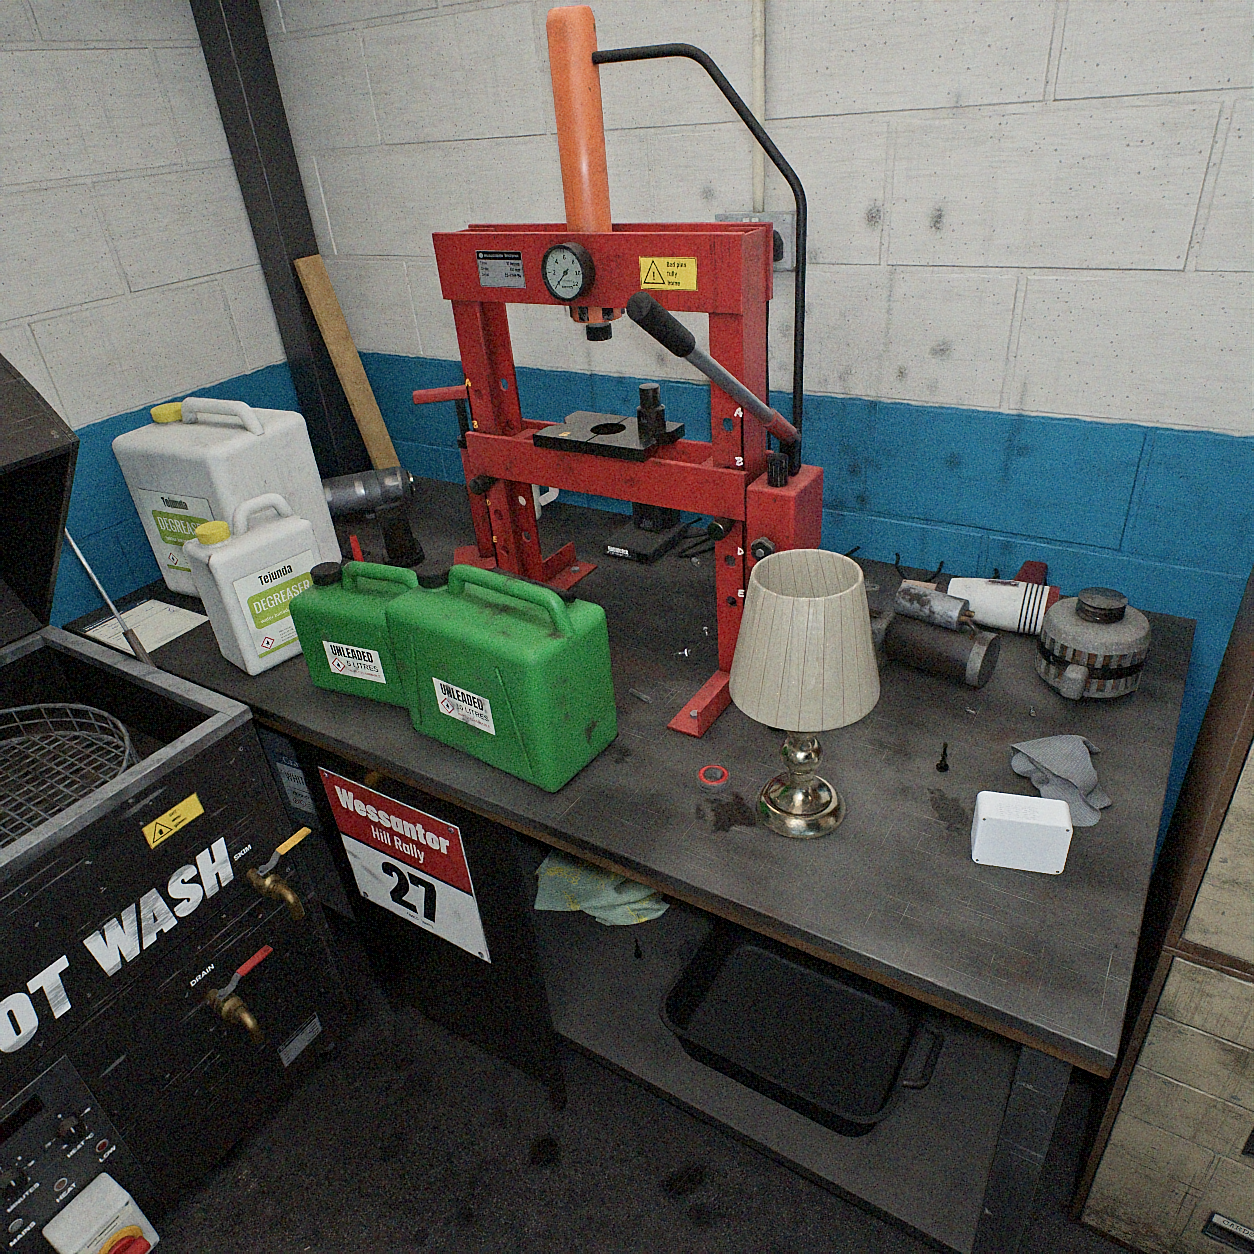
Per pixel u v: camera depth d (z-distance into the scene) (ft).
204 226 6.598
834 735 4.259
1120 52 3.982
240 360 7.079
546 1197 5.137
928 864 3.528
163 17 6.046
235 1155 5.489
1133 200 4.214
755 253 3.705
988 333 4.831
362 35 6.042
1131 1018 4.185
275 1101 5.771
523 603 4.012
